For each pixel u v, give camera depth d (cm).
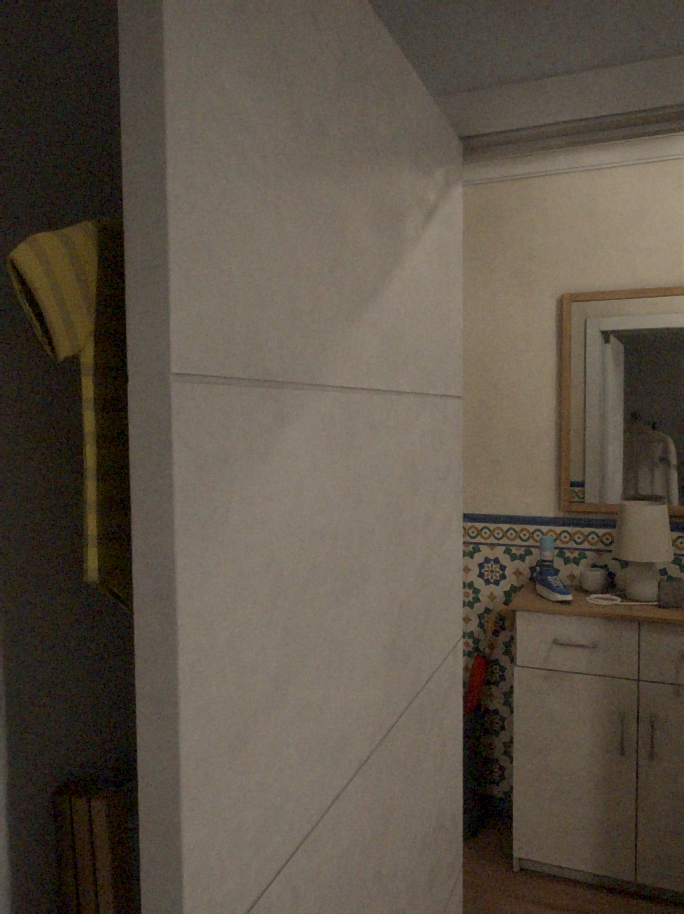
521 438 293.4
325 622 72.5
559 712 258.1
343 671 77.2
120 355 54.8
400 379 94.3
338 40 73.7
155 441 49.0
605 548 283.9
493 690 303.3
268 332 60.6
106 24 77.7
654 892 254.4
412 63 128.4
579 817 257.6
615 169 275.0
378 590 87.4
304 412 67.3
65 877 72.2
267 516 60.9
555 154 278.3
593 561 285.8
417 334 101.3
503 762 303.5
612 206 276.1
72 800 71.3
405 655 98.0
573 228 281.7
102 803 70.0
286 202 63.4
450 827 123.4
